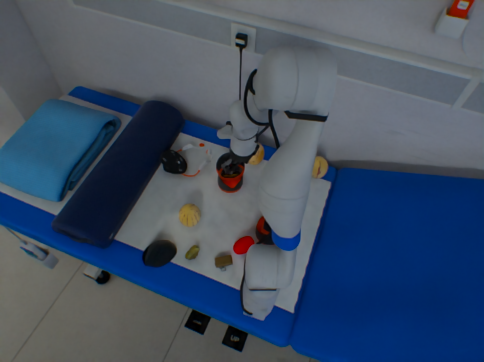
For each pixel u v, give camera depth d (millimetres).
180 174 1227
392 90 1009
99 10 1198
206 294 979
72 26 1376
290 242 637
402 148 1217
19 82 1525
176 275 1008
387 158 1280
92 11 1216
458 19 802
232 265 1031
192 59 1269
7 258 1681
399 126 1150
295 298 979
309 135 523
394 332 846
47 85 1675
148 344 1477
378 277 950
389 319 870
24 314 1530
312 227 1120
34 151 1160
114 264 1022
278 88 454
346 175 1231
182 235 1084
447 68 906
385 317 876
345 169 1252
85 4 1201
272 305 886
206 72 1293
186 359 1449
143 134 1213
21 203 1132
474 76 888
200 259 1038
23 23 1452
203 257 1043
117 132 1337
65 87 1734
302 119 497
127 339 1486
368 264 984
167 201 1158
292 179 553
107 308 1560
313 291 975
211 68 1268
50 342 1467
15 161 1134
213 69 1268
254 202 1168
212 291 985
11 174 1128
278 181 561
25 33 1475
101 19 1288
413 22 887
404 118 1119
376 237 1033
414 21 884
